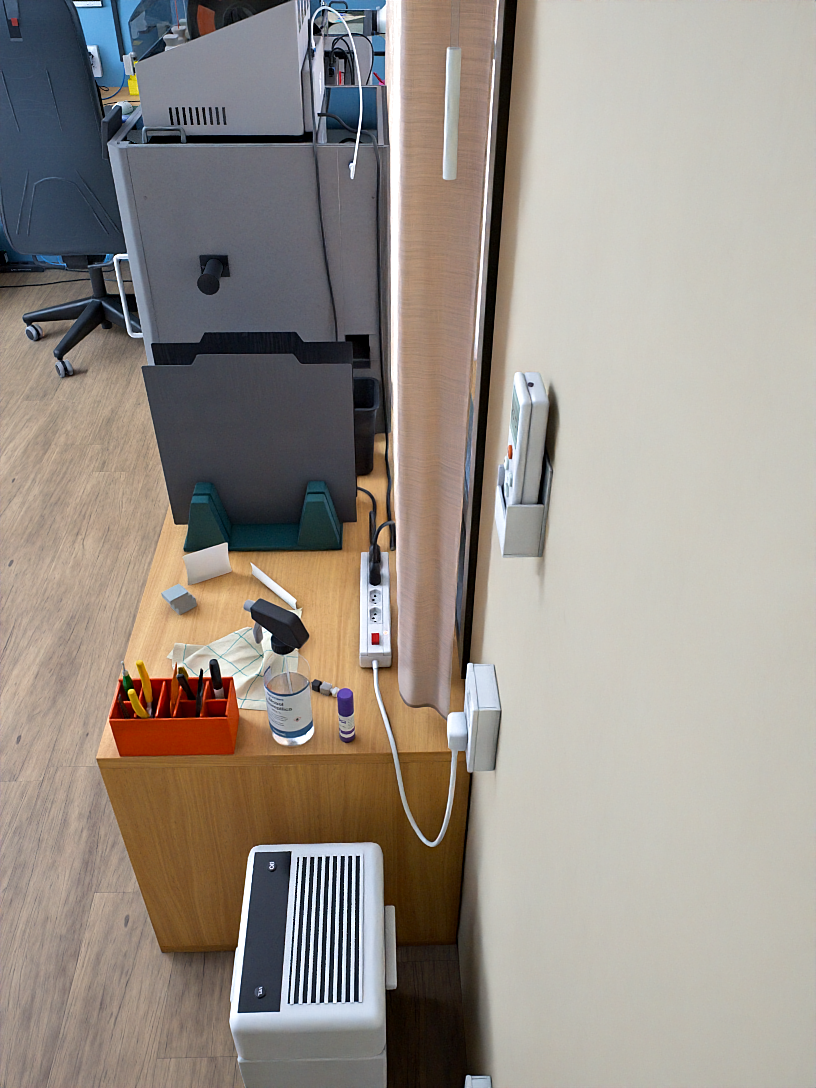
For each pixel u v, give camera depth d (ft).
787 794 1.006
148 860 4.940
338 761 4.456
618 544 1.714
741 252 1.113
